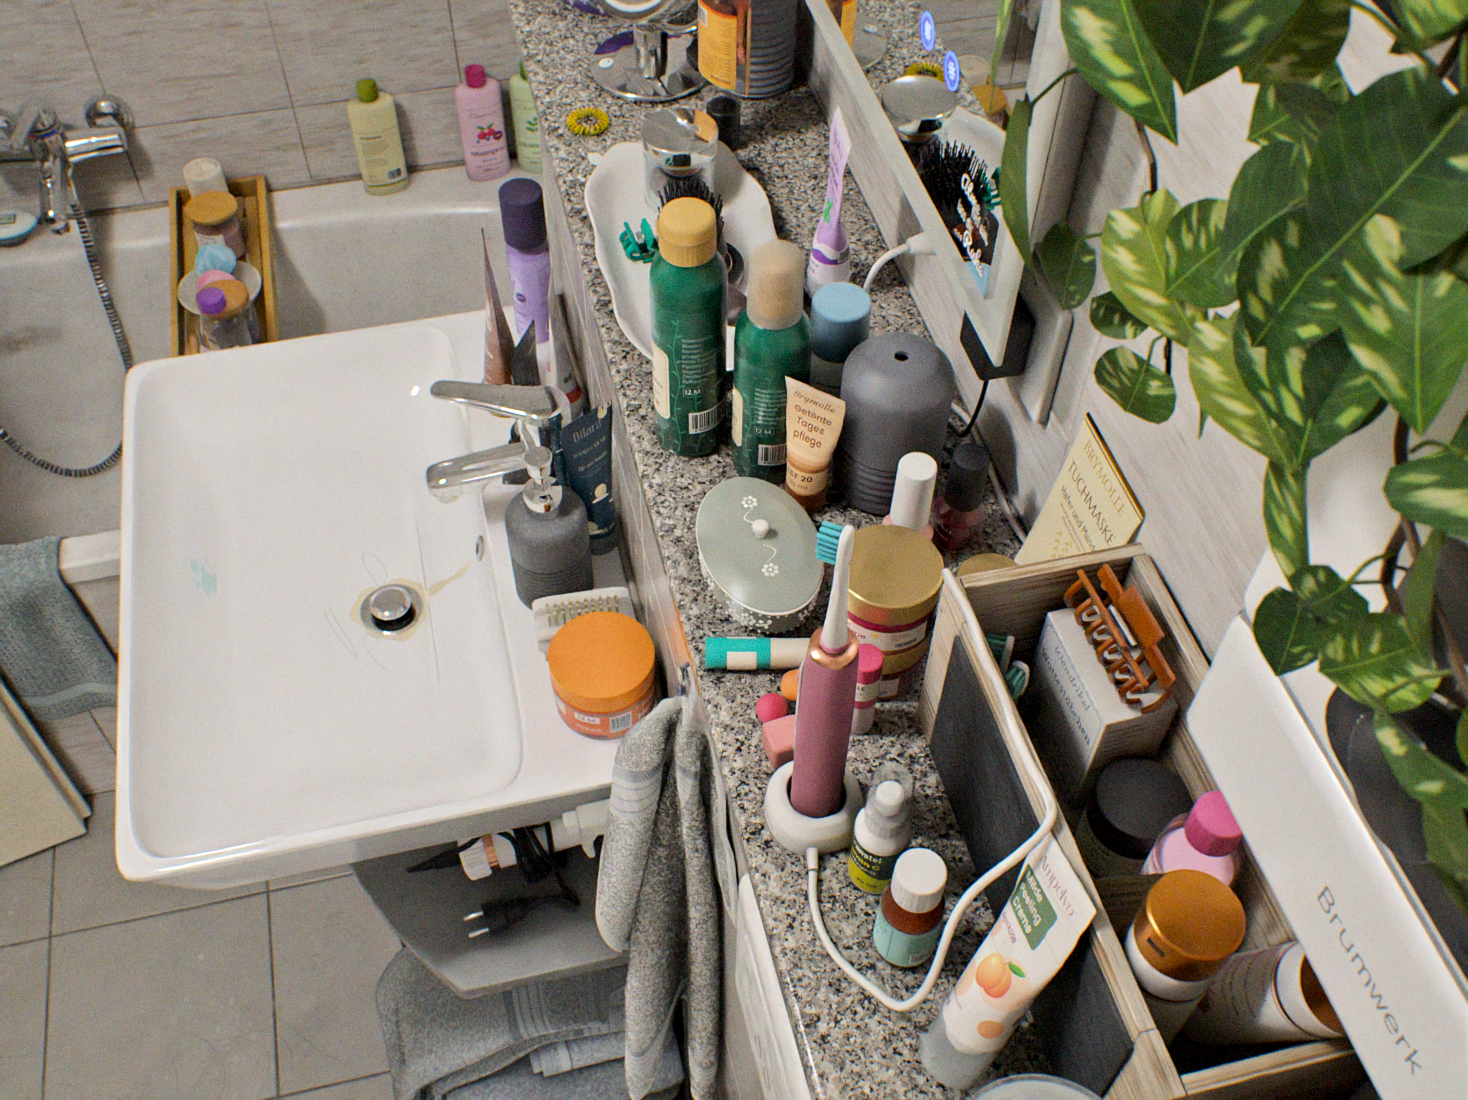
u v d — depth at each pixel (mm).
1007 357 844
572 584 1289
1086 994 637
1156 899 591
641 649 1209
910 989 733
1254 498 649
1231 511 671
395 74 2172
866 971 738
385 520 1519
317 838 1176
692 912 1118
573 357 1523
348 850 1220
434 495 1319
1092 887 631
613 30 1281
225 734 1336
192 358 1527
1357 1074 616
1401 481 305
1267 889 671
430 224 2255
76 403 2341
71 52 2029
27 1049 1949
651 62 1223
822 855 779
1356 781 396
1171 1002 611
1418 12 270
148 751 1259
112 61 2053
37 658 1887
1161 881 596
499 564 1356
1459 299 268
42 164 1982
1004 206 399
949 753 777
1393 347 279
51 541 1798
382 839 1211
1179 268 370
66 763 2115
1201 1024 668
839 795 772
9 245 2176
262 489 1529
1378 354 280
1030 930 651
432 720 1356
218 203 2089
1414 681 297
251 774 1313
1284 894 483
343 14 2081
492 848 1430
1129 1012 598
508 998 1553
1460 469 298
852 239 1103
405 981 1618
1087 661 742
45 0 1966
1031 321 828
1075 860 639
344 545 1501
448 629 1409
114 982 2009
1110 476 786
